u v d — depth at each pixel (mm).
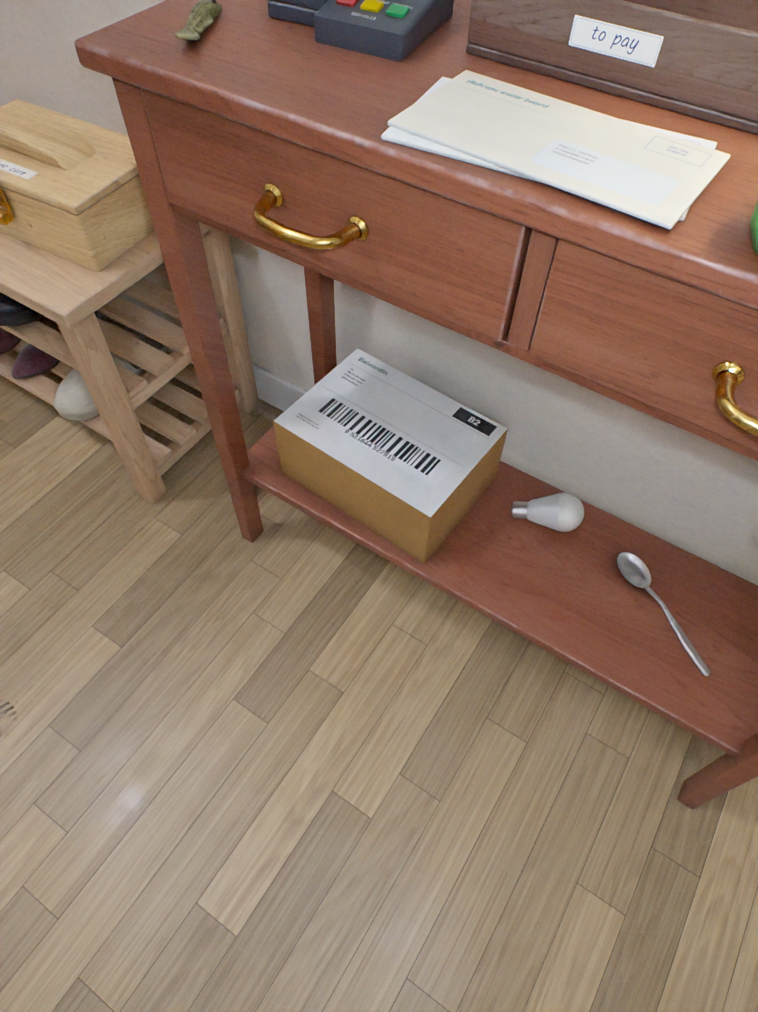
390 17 561
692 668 891
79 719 1036
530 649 1114
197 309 797
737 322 438
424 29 577
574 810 971
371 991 845
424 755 1013
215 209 646
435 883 915
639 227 428
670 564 983
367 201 537
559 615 933
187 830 948
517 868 927
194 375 1369
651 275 448
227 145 580
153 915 888
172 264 754
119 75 577
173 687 1068
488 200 464
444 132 483
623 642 911
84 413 1274
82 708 1046
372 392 1011
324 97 525
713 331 451
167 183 658
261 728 1032
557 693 1072
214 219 656
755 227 401
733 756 840
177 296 794
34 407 1413
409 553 983
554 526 986
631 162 463
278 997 840
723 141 494
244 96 524
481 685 1077
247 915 890
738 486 909
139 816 958
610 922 892
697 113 511
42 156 912
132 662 1091
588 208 440
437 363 1071
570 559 986
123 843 937
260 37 589
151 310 1455
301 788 983
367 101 522
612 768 1006
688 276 422
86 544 1219
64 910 890
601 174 453
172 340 1164
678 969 863
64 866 920
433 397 1007
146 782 984
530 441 1076
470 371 1042
